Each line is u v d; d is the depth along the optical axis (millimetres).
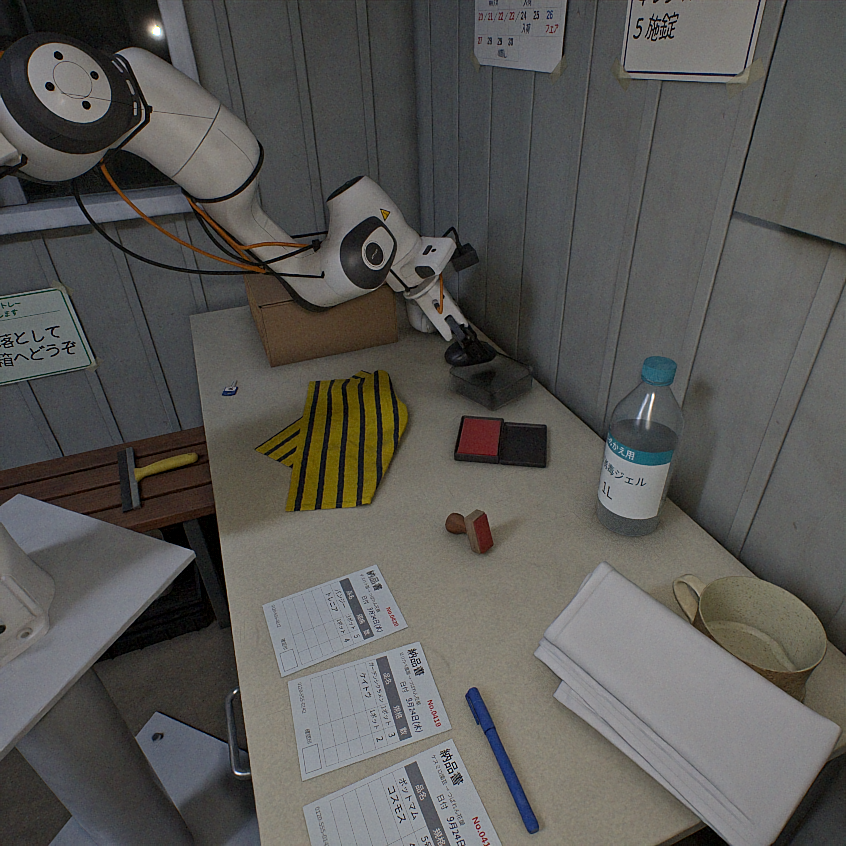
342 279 835
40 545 798
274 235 862
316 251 860
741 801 476
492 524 808
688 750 501
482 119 1135
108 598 718
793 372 626
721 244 676
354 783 536
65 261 1325
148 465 1427
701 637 537
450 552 768
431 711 590
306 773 544
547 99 927
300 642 661
